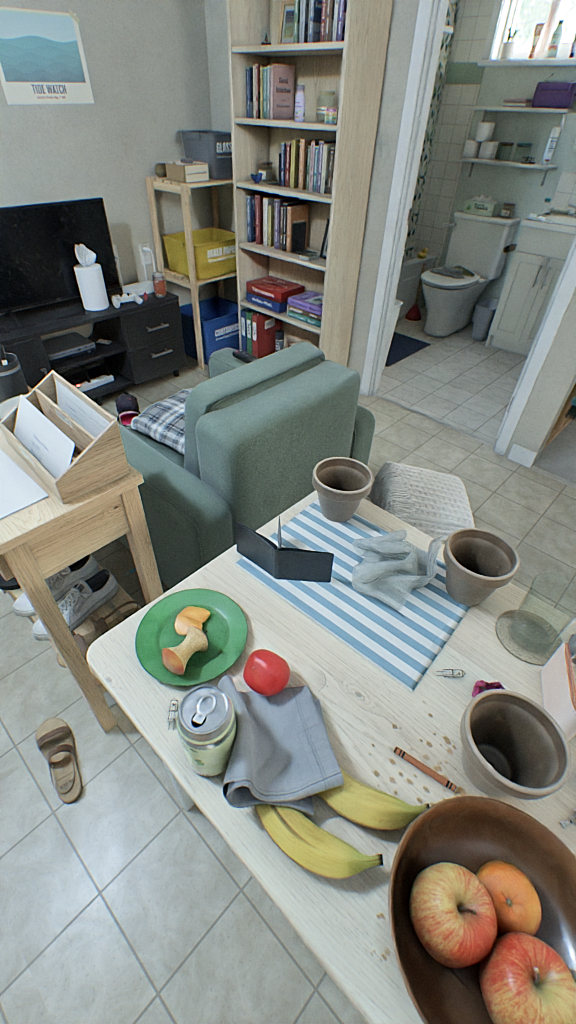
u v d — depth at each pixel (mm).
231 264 2860
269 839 519
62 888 1051
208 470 1187
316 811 540
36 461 853
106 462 861
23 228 2139
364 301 2559
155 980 946
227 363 1798
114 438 847
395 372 3118
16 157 2139
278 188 2313
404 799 552
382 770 576
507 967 388
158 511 1220
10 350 2150
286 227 2446
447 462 2349
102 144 2362
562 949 443
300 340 2990
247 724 547
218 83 2553
